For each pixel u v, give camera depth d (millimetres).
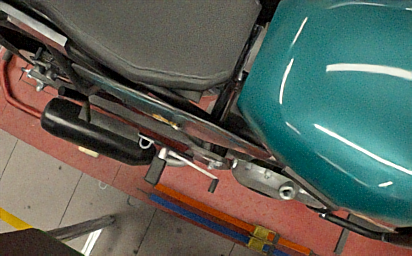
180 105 579
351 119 365
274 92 420
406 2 386
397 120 344
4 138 1792
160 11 479
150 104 545
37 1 430
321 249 1226
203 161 941
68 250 860
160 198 1254
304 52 412
